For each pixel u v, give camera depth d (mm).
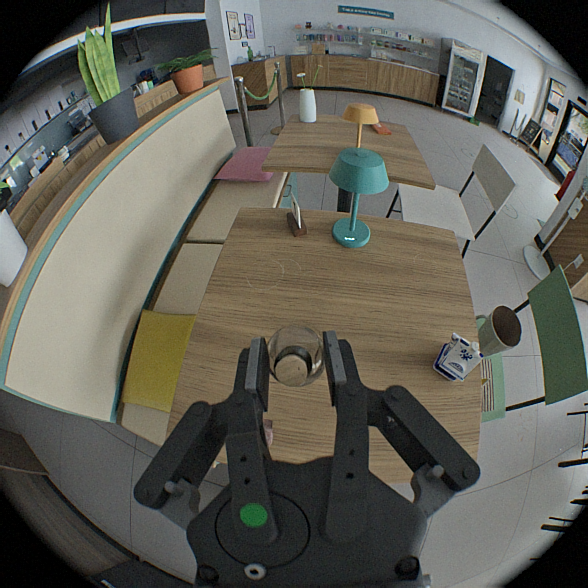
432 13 1420
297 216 523
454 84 2622
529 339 1072
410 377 390
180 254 934
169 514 54
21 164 1370
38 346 329
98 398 531
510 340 529
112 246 601
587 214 702
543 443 691
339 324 450
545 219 1687
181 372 415
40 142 1599
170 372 586
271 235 569
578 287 956
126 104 416
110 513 643
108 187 531
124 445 915
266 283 503
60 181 942
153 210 770
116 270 632
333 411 373
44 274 353
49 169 796
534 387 908
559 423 711
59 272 406
